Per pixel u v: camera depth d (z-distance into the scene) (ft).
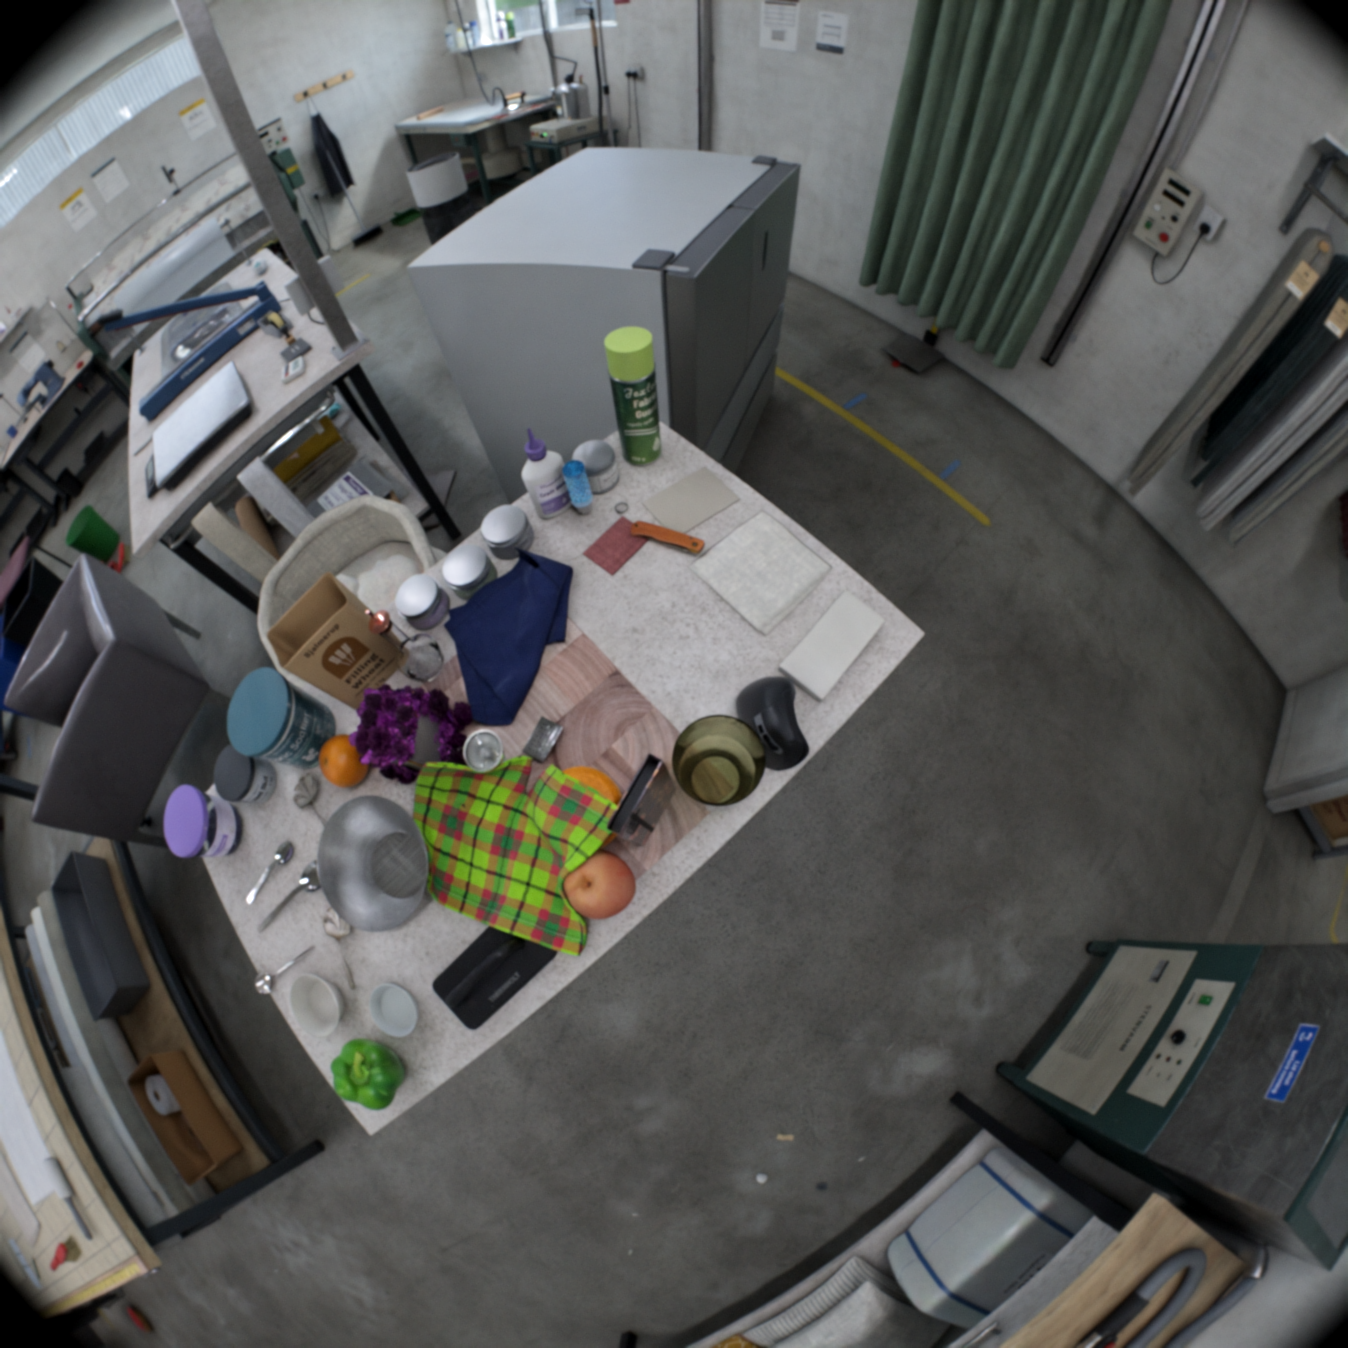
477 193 10.359
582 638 2.313
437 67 6.876
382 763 1.767
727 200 3.141
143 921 3.582
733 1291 3.063
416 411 6.799
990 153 3.694
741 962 4.406
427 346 7.418
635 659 2.281
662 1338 2.769
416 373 7.150
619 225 2.967
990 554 5.842
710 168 3.475
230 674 5.379
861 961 4.379
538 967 1.794
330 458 5.353
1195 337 3.762
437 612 2.288
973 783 4.924
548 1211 3.438
